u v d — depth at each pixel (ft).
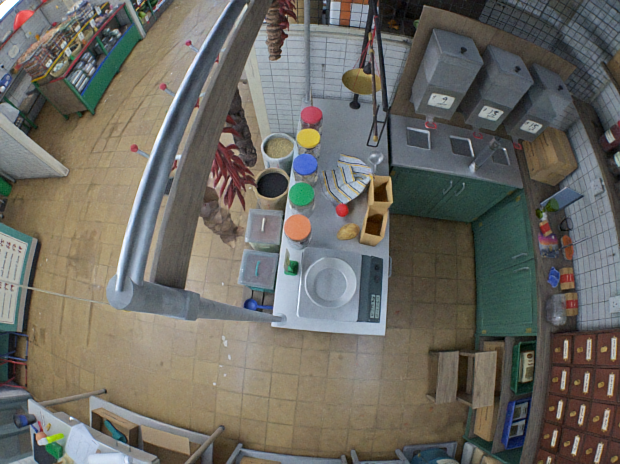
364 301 3.807
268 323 6.580
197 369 6.204
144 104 8.748
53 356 6.024
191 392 6.018
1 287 5.141
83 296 6.654
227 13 0.857
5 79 6.078
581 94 3.689
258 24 1.416
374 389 6.096
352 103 5.055
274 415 5.905
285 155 6.165
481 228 6.618
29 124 8.816
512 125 4.015
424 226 7.310
